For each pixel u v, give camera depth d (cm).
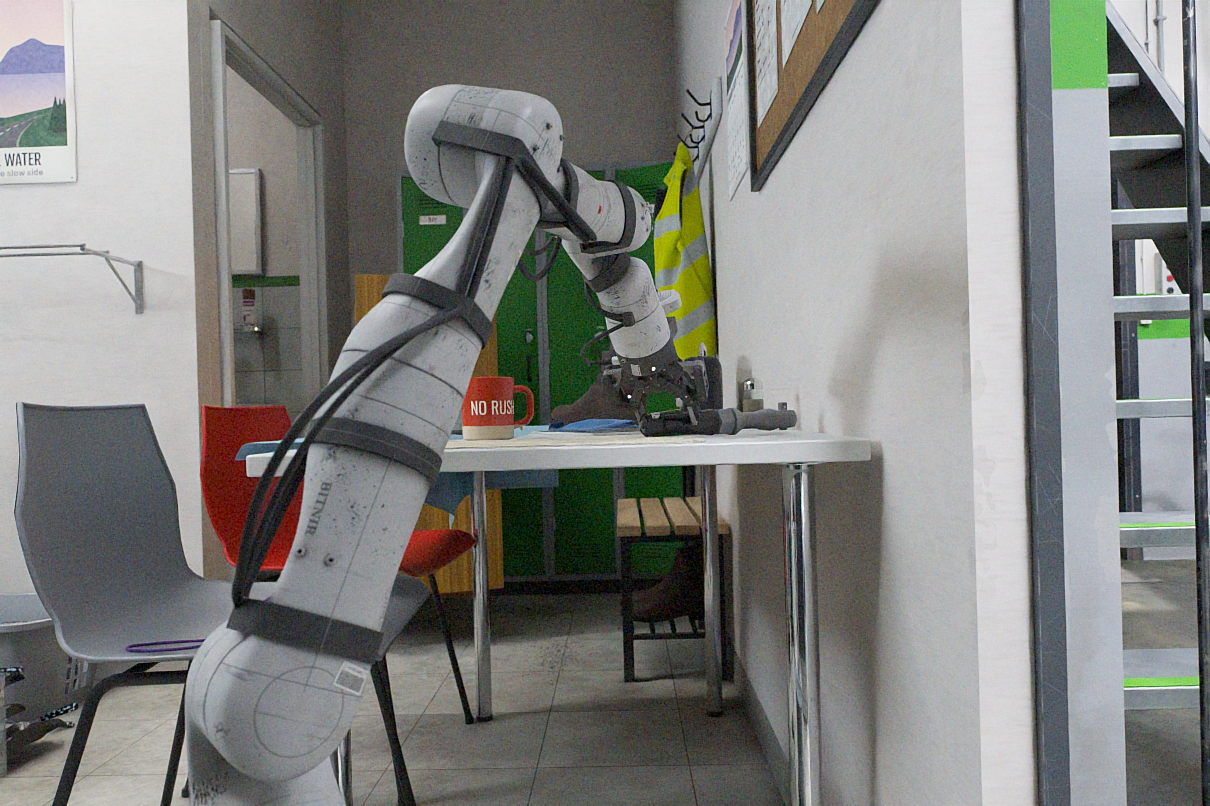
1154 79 189.7
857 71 99.4
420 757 185.9
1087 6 69.2
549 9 390.3
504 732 199.1
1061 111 69.3
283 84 315.1
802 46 125.3
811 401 128.2
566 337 345.4
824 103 115.3
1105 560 69.4
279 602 50.4
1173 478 384.5
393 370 55.0
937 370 76.9
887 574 93.3
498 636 284.5
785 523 100.0
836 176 110.1
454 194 63.4
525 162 59.5
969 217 69.5
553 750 187.8
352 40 392.4
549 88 390.4
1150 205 190.9
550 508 345.8
